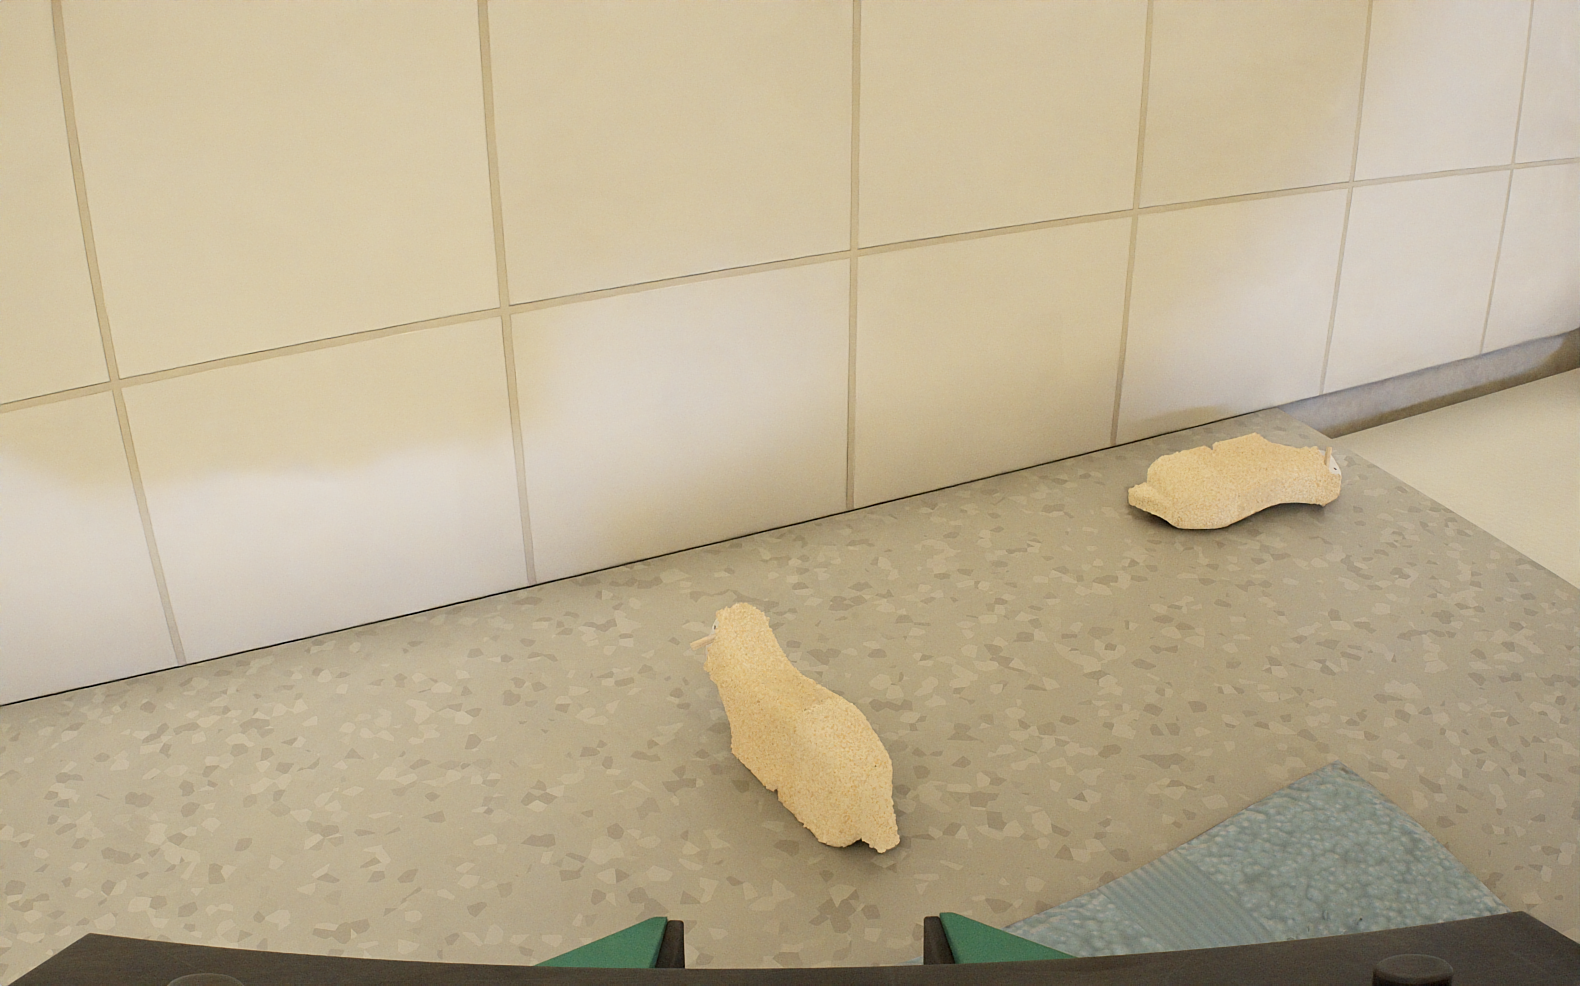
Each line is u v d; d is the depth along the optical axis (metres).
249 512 0.377
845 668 0.389
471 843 0.323
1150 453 0.507
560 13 0.358
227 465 0.368
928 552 0.445
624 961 0.145
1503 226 0.569
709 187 0.399
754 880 0.313
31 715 0.359
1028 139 0.440
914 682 0.383
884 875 0.315
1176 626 0.405
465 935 0.296
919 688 0.380
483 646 0.398
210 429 0.362
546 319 0.394
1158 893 0.300
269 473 0.375
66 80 0.307
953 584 0.428
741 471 0.444
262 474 0.374
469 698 0.375
